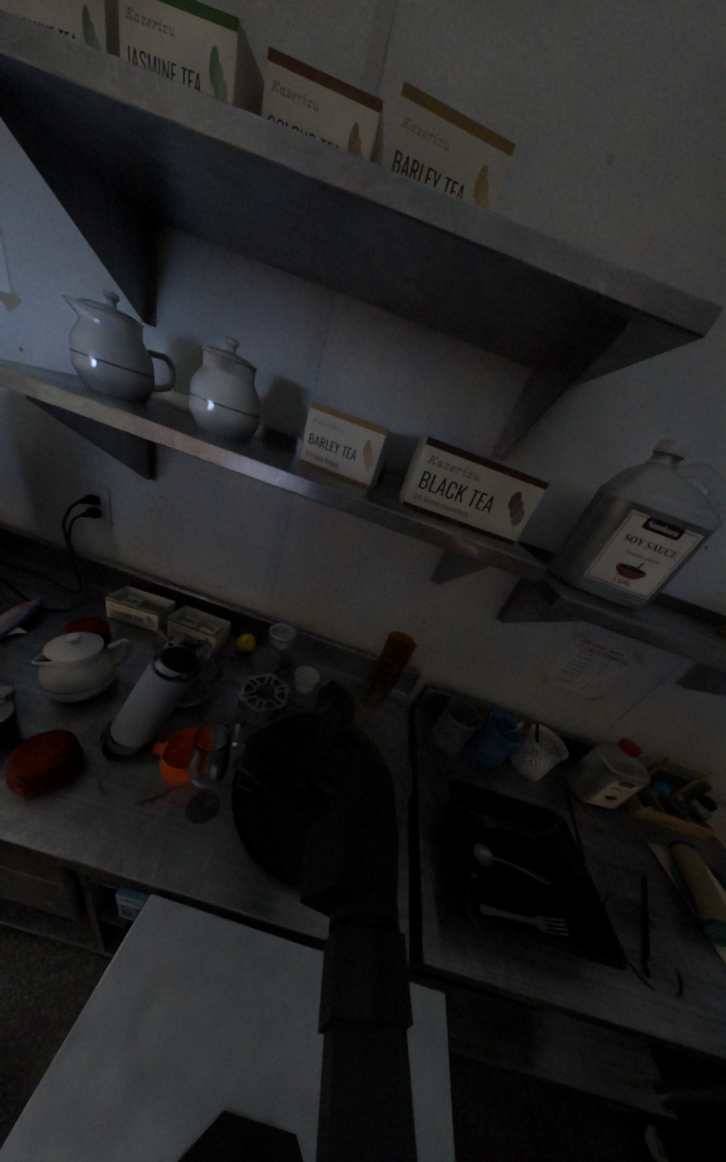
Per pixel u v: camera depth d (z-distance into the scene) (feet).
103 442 2.147
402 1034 0.509
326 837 0.683
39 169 1.403
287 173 1.113
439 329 1.940
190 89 1.039
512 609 2.698
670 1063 3.599
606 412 2.068
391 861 0.724
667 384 1.965
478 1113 2.917
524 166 1.643
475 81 1.542
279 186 1.196
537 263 1.118
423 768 2.728
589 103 1.528
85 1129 0.996
